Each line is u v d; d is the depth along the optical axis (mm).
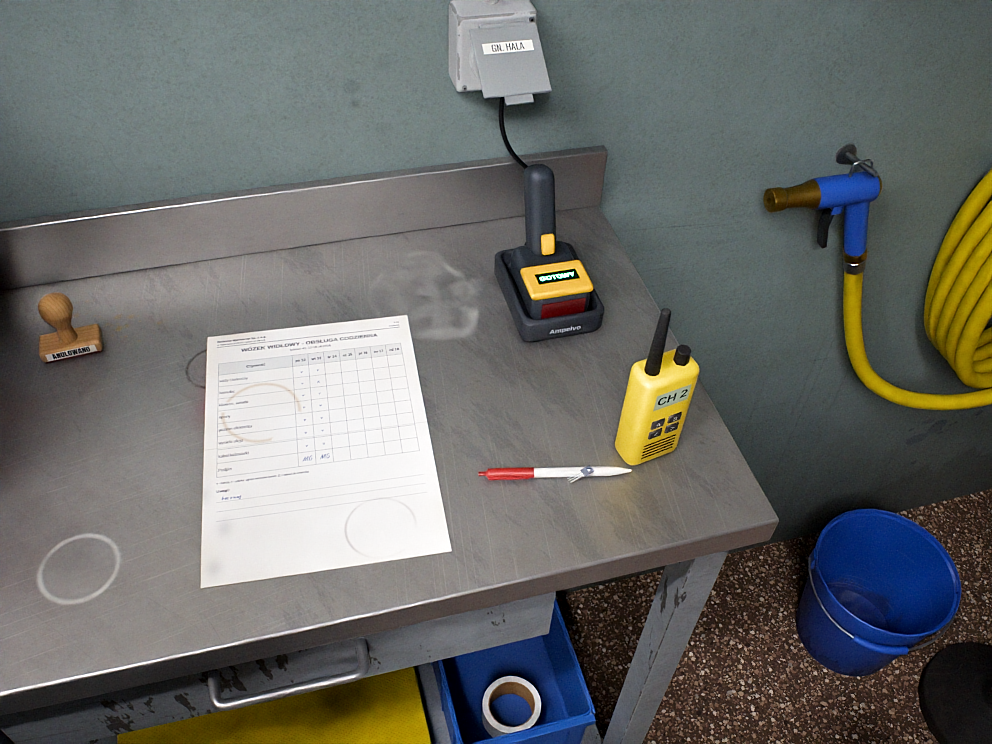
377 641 795
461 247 1027
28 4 762
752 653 1812
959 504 2094
